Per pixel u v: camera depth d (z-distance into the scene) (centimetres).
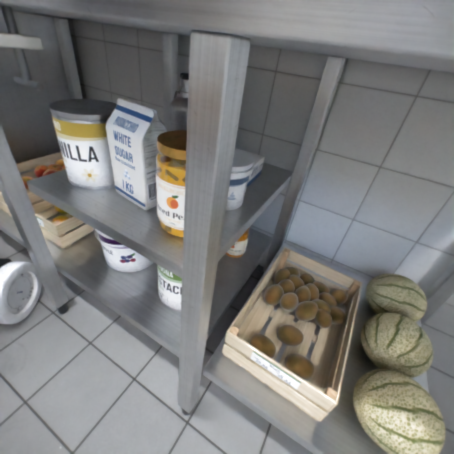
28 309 86.9
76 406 68.7
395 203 80.2
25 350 78.7
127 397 71.8
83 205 56.7
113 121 52.4
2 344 79.3
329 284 81.0
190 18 18.9
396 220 82.3
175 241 50.4
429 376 87.1
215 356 62.4
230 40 19.7
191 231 32.2
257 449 65.8
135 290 75.5
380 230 86.2
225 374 59.3
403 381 49.4
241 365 60.1
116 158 55.9
